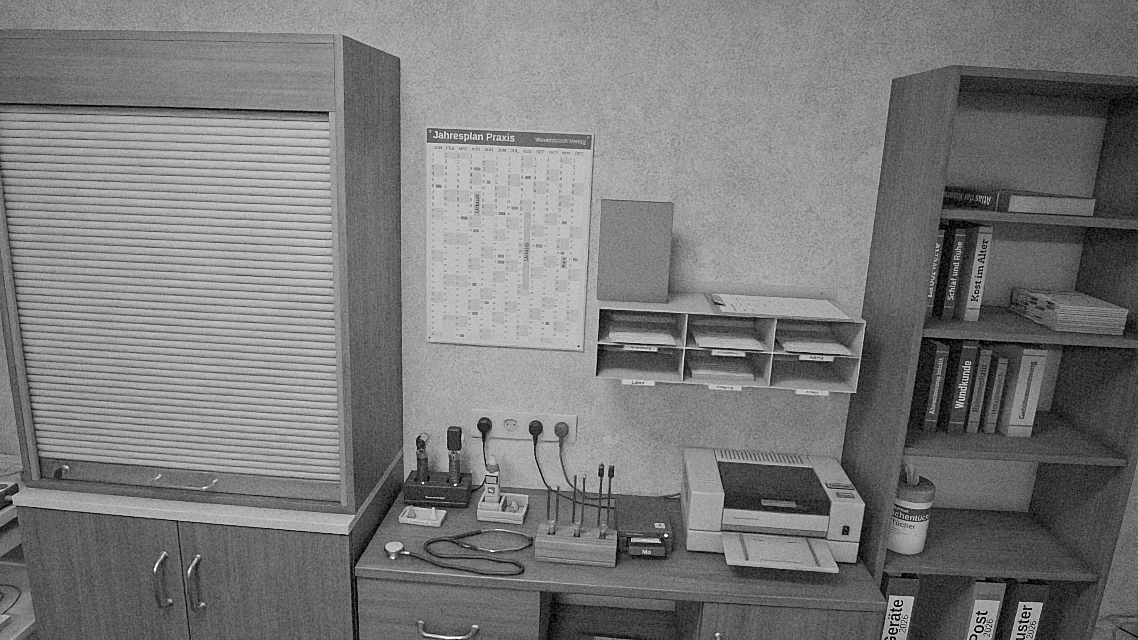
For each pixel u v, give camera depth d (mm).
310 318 1567
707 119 1787
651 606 2089
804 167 1800
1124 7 1673
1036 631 1714
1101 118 1721
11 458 2021
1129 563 1993
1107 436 1663
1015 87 1583
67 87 1457
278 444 1635
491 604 1630
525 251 1878
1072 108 1720
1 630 1811
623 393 1959
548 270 1886
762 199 1824
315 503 1646
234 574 1648
